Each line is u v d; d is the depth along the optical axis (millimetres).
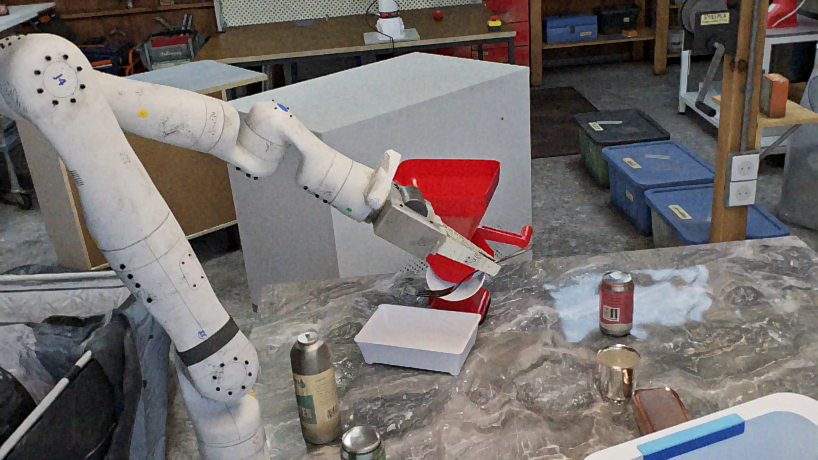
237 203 2983
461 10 5413
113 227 888
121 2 6575
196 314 973
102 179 861
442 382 1490
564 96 6075
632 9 6506
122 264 916
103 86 918
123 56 6148
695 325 1601
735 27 2442
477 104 2828
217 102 997
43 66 792
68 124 821
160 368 2568
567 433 1328
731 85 2527
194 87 3621
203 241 4082
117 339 2448
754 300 1671
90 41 6115
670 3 6589
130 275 923
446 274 1566
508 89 2922
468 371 1516
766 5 2418
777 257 1838
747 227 3087
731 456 808
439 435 1349
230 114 1002
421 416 1401
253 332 1716
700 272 1802
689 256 1878
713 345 1531
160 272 929
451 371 1504
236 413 1085
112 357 2385
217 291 3553
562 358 1531
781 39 4040
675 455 777
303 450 1342
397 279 1890
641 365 1489
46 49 794
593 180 4430
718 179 2694
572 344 1573
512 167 3050
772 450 824
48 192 3611
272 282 2954
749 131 2576
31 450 1979
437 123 2716
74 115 823
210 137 985
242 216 2958
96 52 5967
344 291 1855
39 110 801
